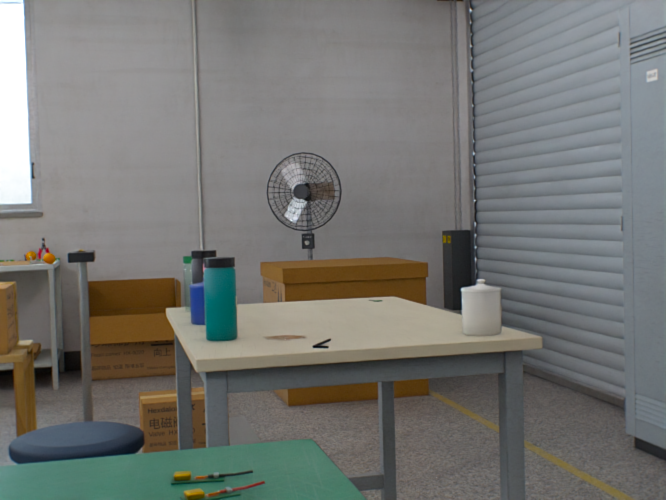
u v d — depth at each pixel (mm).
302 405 4730
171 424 3161
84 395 3637
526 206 5469
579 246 4861
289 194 6364
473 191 6208
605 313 4627
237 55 6245
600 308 4673
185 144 6180
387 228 6544
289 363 1704
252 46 6267
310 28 6361
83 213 6034
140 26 6083
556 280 5152
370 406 4659
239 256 6293
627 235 3645
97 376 5652
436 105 6603
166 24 6123
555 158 5088
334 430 4164
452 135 6641
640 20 3501
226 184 6255
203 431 3192
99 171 6049
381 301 2648
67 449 2194
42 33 5934
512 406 1849
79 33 5990
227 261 1895
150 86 6111
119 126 6071
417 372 1803
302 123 6369
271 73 6305
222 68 6223
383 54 6495
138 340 5591
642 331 3567
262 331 2036
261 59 6285
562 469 3441
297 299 4706
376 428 4179
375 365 1781
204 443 3195
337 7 6403
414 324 2085
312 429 4195
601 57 4573
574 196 4910
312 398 4743
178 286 5894
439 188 6630
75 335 6047
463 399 4766
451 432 4064
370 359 1742
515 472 1855
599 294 4678
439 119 6612
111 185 6071
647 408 3556
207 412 1700
